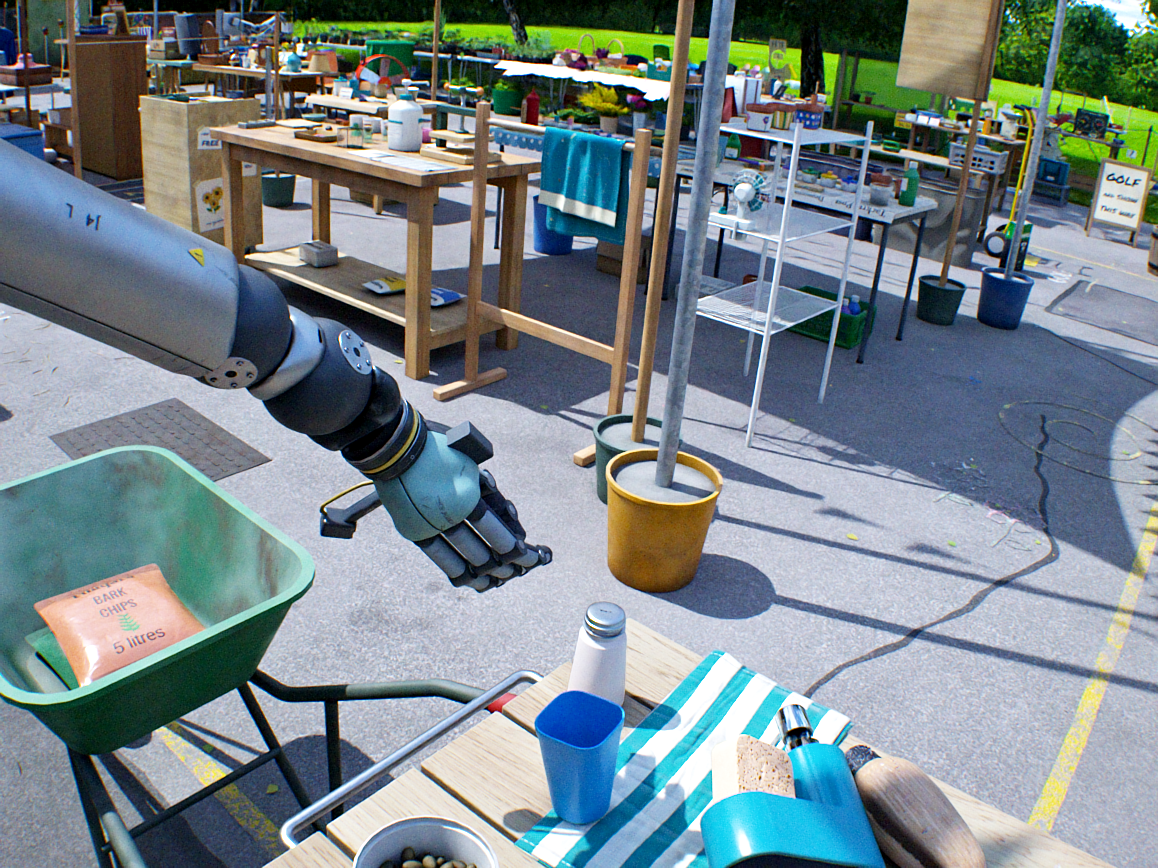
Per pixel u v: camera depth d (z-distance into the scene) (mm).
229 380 520
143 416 3054
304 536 2485
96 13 17016
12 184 368
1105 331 5102
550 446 3113
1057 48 4321
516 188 3611
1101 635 2314
